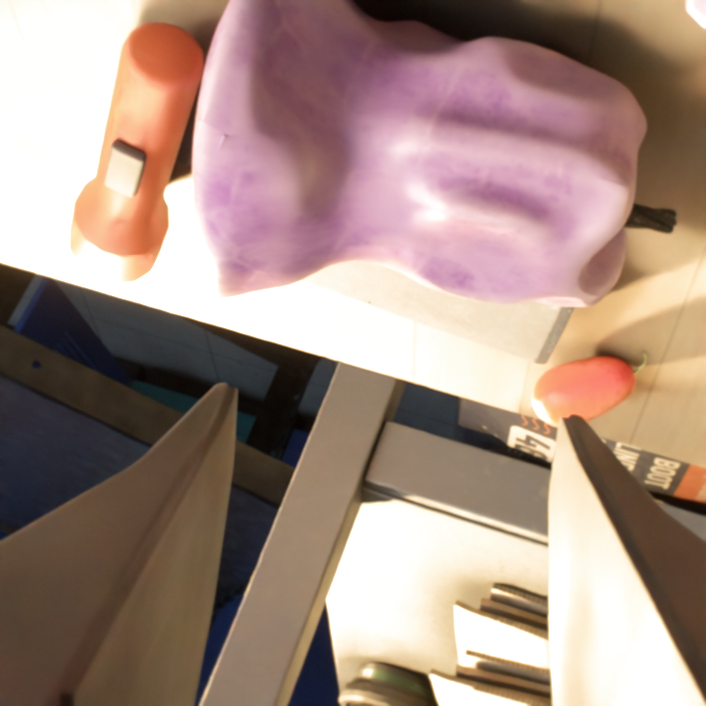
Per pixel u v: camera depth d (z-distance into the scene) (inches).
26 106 17.46
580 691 5.15
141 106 14.11
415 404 100.43
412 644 33.57
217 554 5.79
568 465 5.69
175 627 4.89
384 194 11.73
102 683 3.77
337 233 12.03
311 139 11.38
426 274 12.43
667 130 13.42
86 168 18.32
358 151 11.59
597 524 5.06
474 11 12.92
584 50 12.85
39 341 97.53
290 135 11.22
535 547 24.73
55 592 3.94
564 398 17.39
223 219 11.53
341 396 25.85
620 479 5.25
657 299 16.14
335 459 25.09
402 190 11.65
